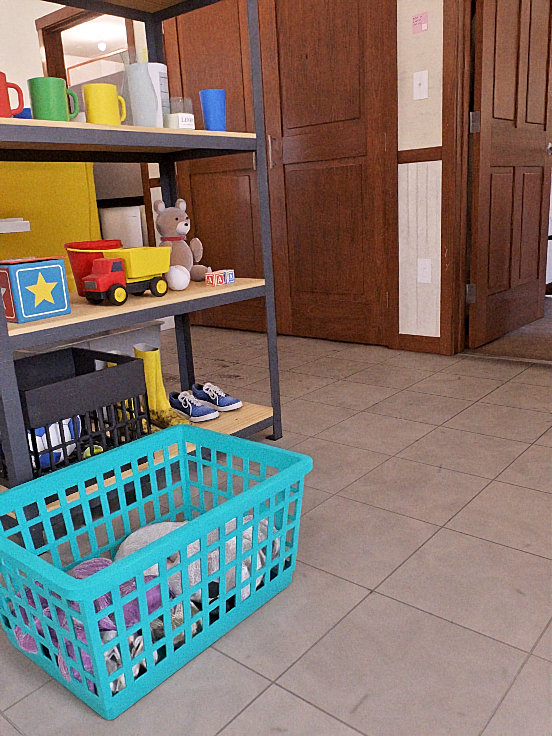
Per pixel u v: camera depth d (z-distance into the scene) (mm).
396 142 2920
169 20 3673
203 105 1777
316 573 1313
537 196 3405
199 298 1728
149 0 1888
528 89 3139
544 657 1040
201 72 3614
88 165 3953
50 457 1467
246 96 3454
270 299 1953
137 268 1618
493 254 3088
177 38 3671
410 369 2810
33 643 1058
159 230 1906
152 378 1922
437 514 1525
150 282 1678
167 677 1040
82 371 1831
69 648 989
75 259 1756
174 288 1787
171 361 3222
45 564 901
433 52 2730
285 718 948
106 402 1566
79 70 6965
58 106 1389
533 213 3395
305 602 1220
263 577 1271
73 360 1847
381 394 2478
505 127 2992
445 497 1608
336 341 3453
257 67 1786
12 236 3714
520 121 3109
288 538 1456
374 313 3238
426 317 3049
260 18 3265
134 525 1559
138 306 1574
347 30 2973
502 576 1265
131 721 960
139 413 1691
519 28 2978
